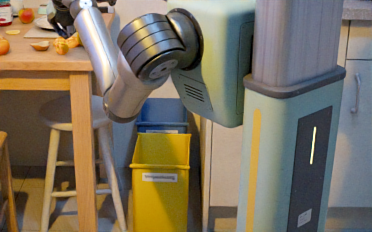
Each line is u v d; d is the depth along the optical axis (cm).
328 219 241.2
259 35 121.6
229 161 223.5
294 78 122.9
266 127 124.5
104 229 242.6
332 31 126.7
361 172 225.7
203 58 127.9
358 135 219.8
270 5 117.5
